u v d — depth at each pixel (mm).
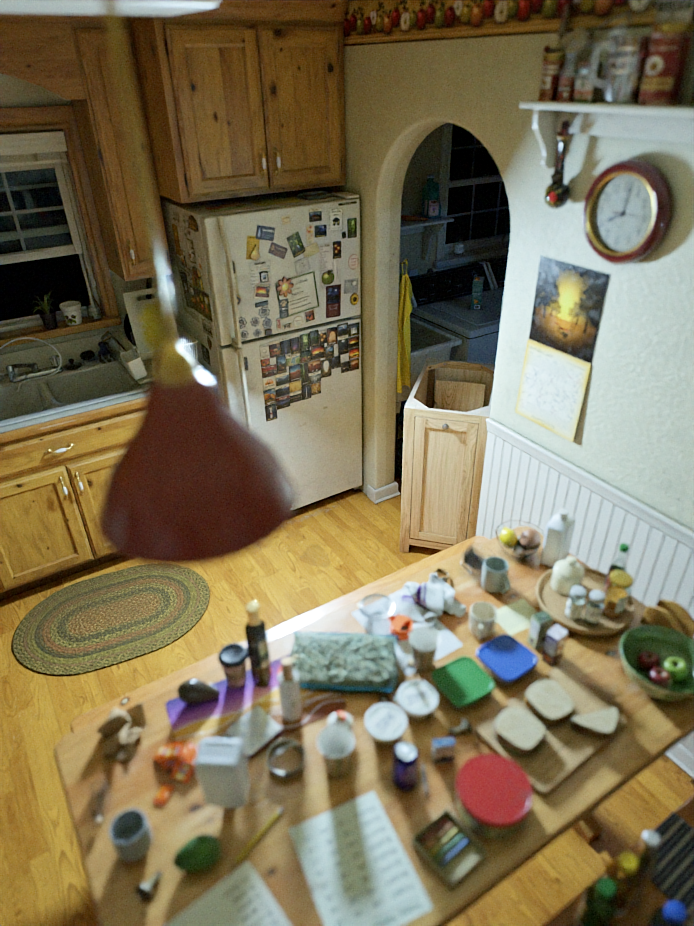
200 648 2893
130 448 888
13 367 2993
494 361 3882
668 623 1876
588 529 2410
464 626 1966
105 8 640
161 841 1437
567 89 1808
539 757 1576
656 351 1945
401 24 2419
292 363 3192
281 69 2647
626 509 2215
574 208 2031
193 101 2527
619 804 2258
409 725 1676
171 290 3339
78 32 2465
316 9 2599
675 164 1722
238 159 2723
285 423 3346
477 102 2228
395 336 3326
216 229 2680
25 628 3007
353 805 1498
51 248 3113
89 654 2865
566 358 2242
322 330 3201
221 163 2693
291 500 965
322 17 2642
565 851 2127
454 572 2174
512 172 2195
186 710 1723
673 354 1901
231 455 881
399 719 1629
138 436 878
